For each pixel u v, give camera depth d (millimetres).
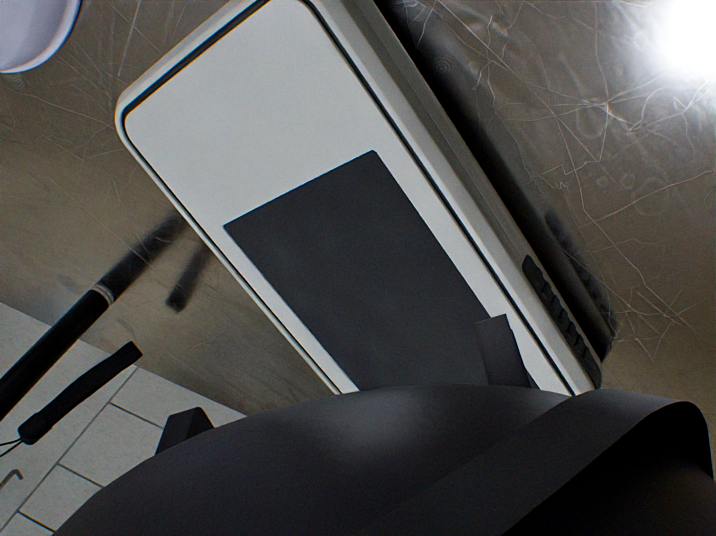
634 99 204
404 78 208
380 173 223
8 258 390
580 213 238
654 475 51
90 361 1669
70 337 355
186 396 1653
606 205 232
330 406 57
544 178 234
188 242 321
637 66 197
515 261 235
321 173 231
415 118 209
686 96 198
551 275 260
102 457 1508
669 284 244
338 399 58
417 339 270
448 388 59
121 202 318
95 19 251
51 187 330
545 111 217
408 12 210
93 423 1559
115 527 50
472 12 203
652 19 186
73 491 1442
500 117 224
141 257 341
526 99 217
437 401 56
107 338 408
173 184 259
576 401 51
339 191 234
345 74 202
